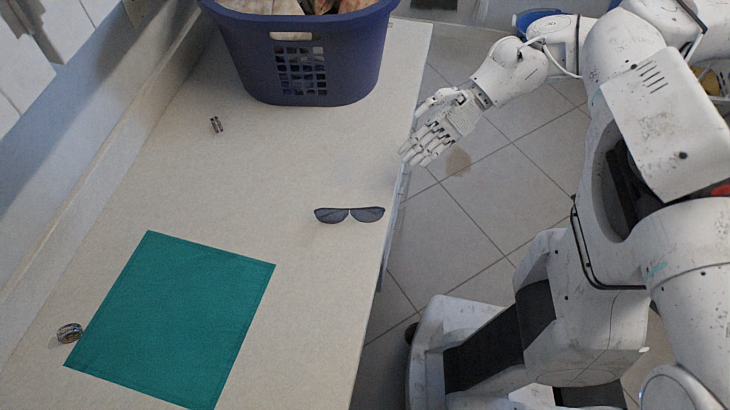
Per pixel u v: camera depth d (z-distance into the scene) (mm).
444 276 1896
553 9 2474
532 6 2486
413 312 1812
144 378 804
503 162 2222
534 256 787
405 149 886
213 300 882
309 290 894
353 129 1122
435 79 2540
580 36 783
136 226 973
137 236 960
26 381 802
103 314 867
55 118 847
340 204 1003
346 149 1088
